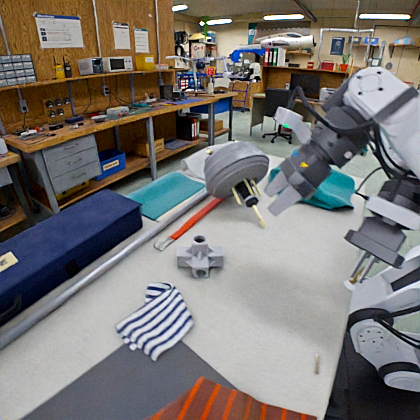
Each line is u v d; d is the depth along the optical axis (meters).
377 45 5.973
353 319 0.605
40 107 1.943
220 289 0.513
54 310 0.452
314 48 7.337
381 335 0.562
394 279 0.619
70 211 0.634
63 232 0.553
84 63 1.986
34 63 1.765
